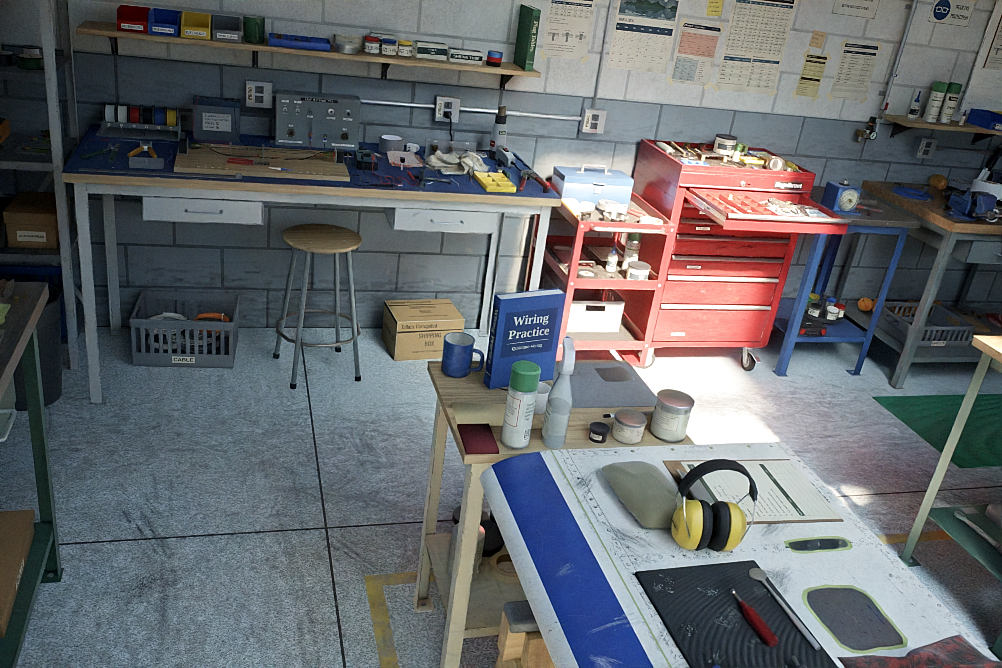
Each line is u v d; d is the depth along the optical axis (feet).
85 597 8.134
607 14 12.891
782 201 12.675
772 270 13.723
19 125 11.471
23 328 6.520
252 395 11.764
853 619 5.112
